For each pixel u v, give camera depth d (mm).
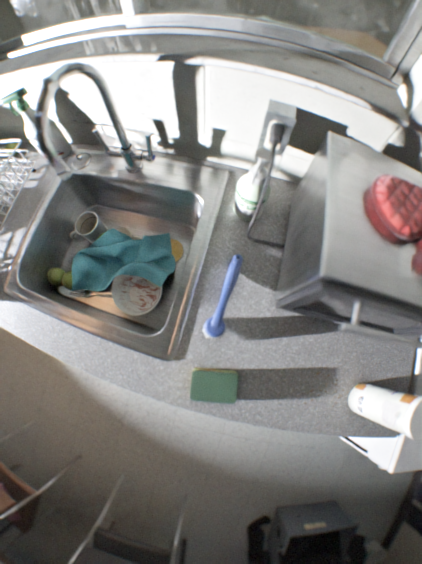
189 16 306
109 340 478
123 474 1109
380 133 350
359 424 424
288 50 326
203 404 447
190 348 479
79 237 732
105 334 481
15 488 660
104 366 466
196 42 328
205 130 506
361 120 345
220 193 575
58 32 359
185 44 326
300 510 967
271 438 1188
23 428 1051
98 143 630
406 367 456
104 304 672
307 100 353
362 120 344
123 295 656
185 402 448
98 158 615
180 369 467
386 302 268
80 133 593
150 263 669
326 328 489
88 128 567
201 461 1149
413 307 267
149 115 492
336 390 450
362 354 470
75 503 1013
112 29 348
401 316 286
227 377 434
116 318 616
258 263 530
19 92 374
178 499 1067
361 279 273
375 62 283
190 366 469
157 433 1197
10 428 1142
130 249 680
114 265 703
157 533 977
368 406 366
